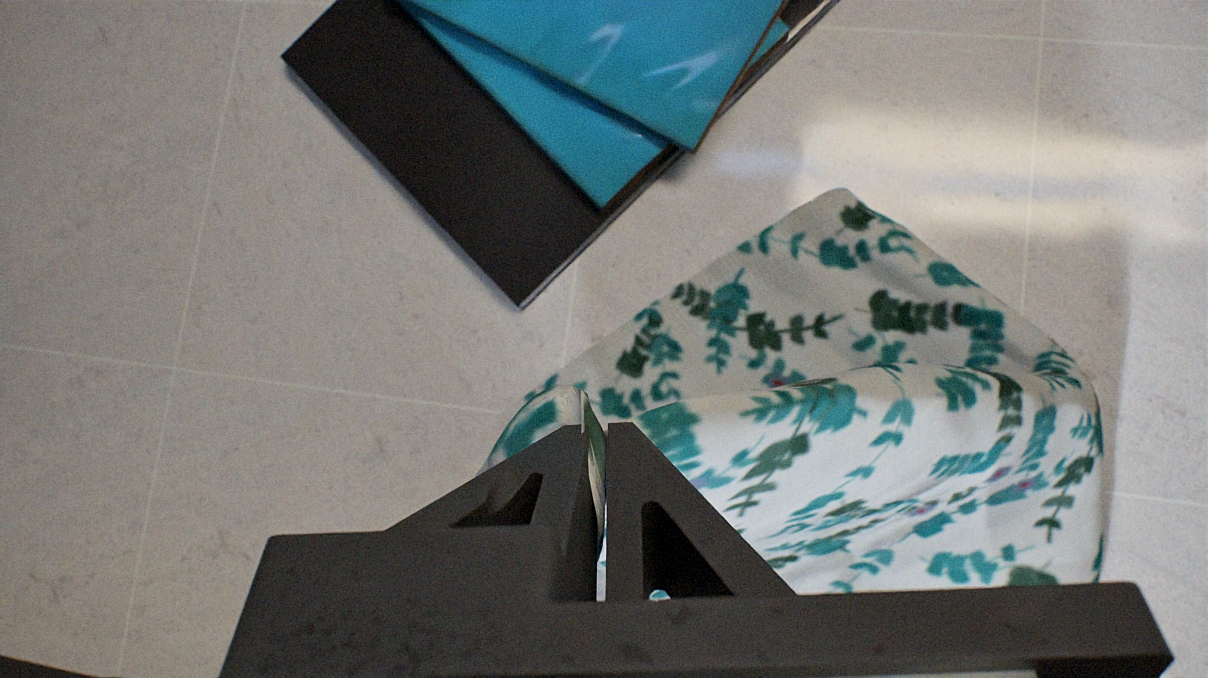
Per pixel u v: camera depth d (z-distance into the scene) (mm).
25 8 412
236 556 357
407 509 348
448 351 354
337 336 363
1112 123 325
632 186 341
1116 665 71
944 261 320
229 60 390
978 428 231
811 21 344
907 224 332
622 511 115
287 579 82
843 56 345
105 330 381
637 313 343
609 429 128
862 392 190
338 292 366
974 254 326
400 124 361
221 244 378
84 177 394
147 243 384
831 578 297
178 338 375
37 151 400
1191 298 312
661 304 342
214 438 366
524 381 348
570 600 92
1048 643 71
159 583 361
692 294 340
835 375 195
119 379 377
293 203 375
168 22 398
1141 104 324
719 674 72
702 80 326
